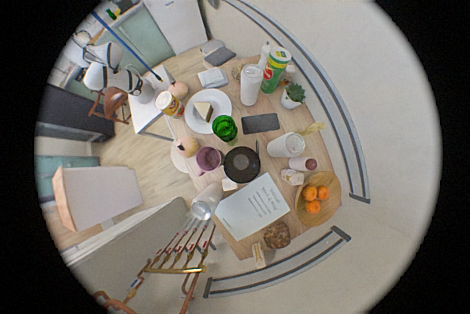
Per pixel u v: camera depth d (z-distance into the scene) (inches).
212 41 29.54
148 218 22.73
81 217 11.99
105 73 8.09
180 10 21.80
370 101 5.97
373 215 7.99
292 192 14.95
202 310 6.05
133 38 22.53
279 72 10.40
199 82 15.64
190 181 43.90
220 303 7.15
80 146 35.53
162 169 44.09
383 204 6.46
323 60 8.66
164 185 43.81
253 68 9.50
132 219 25.84
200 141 15.26
